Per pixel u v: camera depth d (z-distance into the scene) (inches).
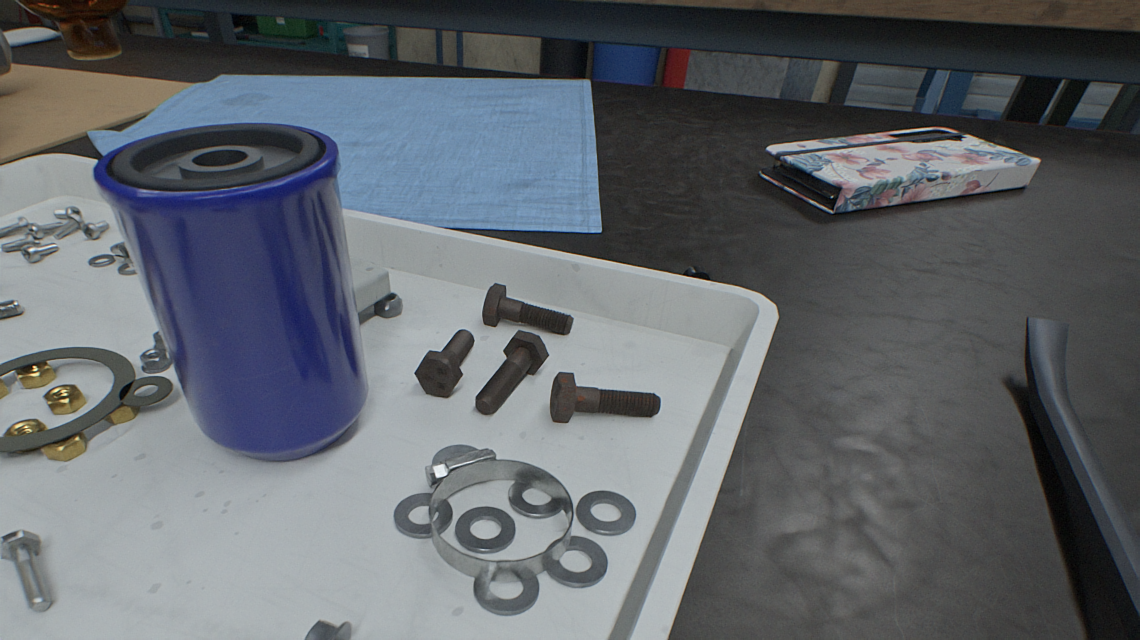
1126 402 10.40
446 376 10.10
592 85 26.55
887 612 7.49
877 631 7.30
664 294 11.26
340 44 163.91
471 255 12.57
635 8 27.60
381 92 25.80
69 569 7.86
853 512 8.67
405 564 7.87
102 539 8.22
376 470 9.13
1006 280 13.55
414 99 24.93
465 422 9.92
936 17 22.78
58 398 10.29
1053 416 9.52
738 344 11.09
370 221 13.17
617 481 8.92
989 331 12.05
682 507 7.10
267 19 171.53
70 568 7.88
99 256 14.30
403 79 27.44
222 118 23.18
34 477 9.09
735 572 7.94
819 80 139.30
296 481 8.98
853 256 14.46
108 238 15.17
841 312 12.62
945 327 12.17
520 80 27.11
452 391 10.52
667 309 11.41
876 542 8.28
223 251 6.80
